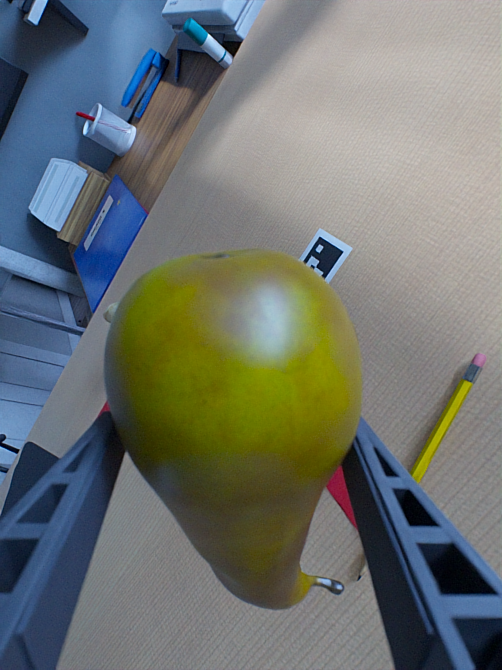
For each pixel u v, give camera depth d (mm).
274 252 94
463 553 74
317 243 408
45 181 1049
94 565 535
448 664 58
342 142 423
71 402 737
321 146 445
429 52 374
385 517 82
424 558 78
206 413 75
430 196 332
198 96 847
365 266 359
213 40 751
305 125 475
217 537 99
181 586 411
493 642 67
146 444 82
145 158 965
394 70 399
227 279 81
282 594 130
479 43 339
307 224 426
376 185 375
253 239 486
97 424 106
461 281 295
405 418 296
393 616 76
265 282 81
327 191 419
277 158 496
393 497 86
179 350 76
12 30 932
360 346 340
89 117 1049
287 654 311
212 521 92
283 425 77
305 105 486
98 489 93
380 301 338
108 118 1103
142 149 996
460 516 255
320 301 85
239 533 97
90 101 1066
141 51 1058
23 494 711
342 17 482
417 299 316
